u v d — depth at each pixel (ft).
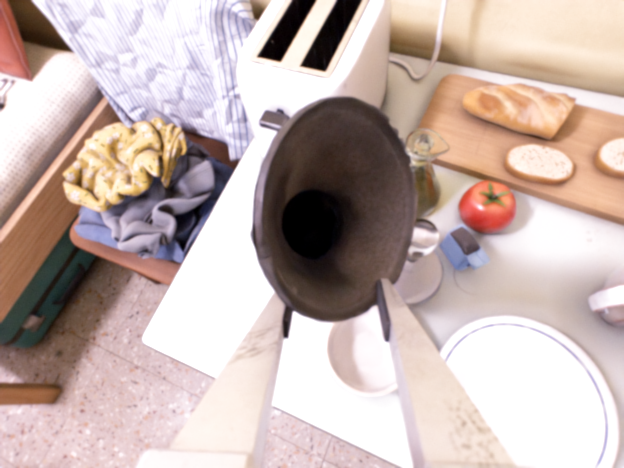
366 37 1.408
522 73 2.034
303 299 0.467
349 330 1.497
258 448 0.313
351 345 1.495
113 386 3.947
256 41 1.464
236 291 1.673
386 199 0.599
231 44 2.163
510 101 1.697
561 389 1.352
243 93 1.470
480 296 1.543
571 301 1.495
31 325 3.960
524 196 1.702
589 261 1.551
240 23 2.128
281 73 1.378
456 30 1.966
